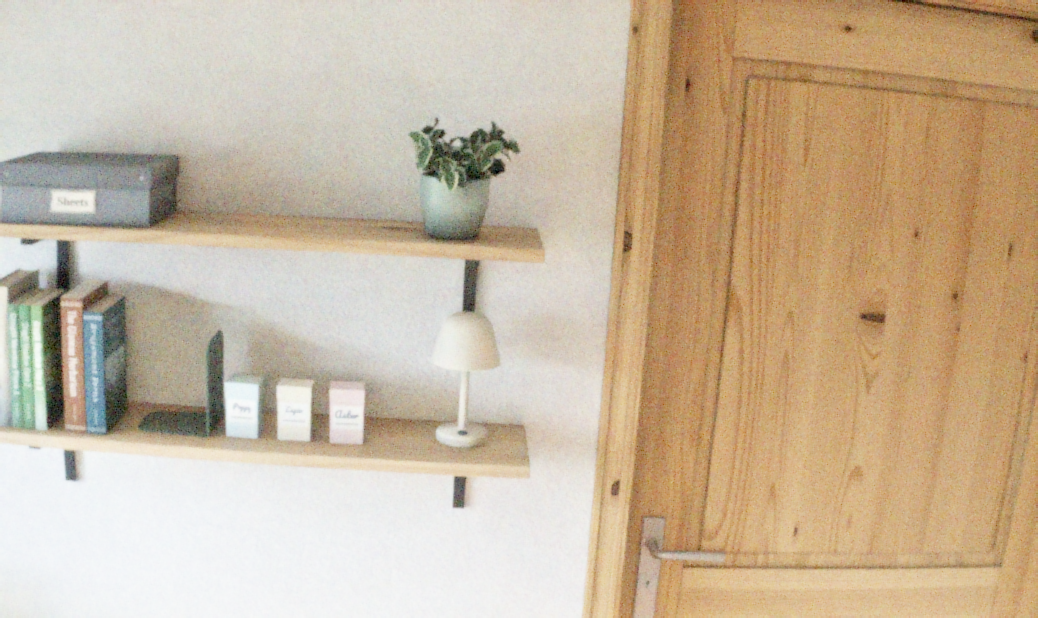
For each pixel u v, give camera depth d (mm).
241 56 1794
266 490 1949
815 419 2072
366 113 1820
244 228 1698
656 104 1815
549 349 1911
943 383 2066
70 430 1729
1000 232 2008
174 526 1959
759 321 2029
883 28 1922
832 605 2152
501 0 1789
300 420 1771
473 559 1987
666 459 2075
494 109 1825
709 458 2089
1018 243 2014
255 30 1786
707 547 2118
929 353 2052
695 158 1961
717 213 1983
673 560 2118
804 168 1973
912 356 2052
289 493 1951
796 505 2107
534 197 1857
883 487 2106
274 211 1848
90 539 1961
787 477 2094
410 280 1879
